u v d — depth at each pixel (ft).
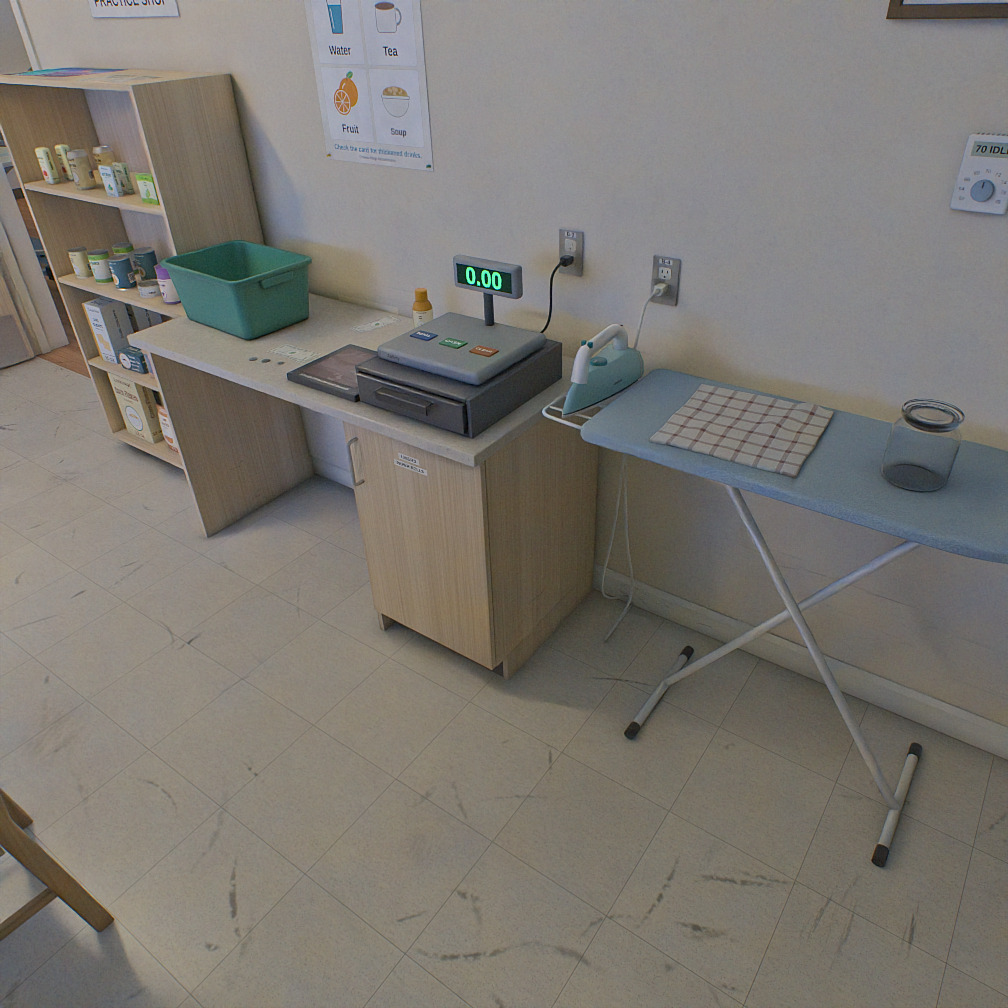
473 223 6.992
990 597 5.830
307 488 10.165
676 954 5.166
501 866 5.720
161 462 10.850
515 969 5.118
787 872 5.615
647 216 5.987
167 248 9.957
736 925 5.312
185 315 8.204
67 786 6.418
